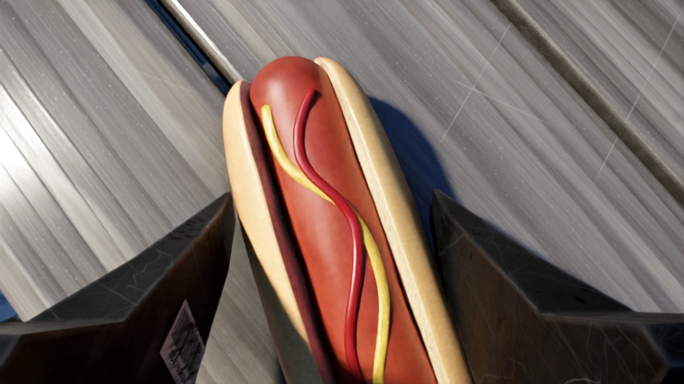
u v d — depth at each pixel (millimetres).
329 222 110
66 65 145
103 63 146
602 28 161
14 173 138
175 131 143
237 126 114
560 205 147
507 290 83
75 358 60
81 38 147
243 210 114
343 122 120
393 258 116
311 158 112
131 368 75
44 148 140
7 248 133
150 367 81
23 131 140
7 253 133
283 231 116
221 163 142
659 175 158
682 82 159
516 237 144
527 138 151
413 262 110
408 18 156
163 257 91
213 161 142
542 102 153
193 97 146
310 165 112
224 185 141
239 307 135
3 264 132
